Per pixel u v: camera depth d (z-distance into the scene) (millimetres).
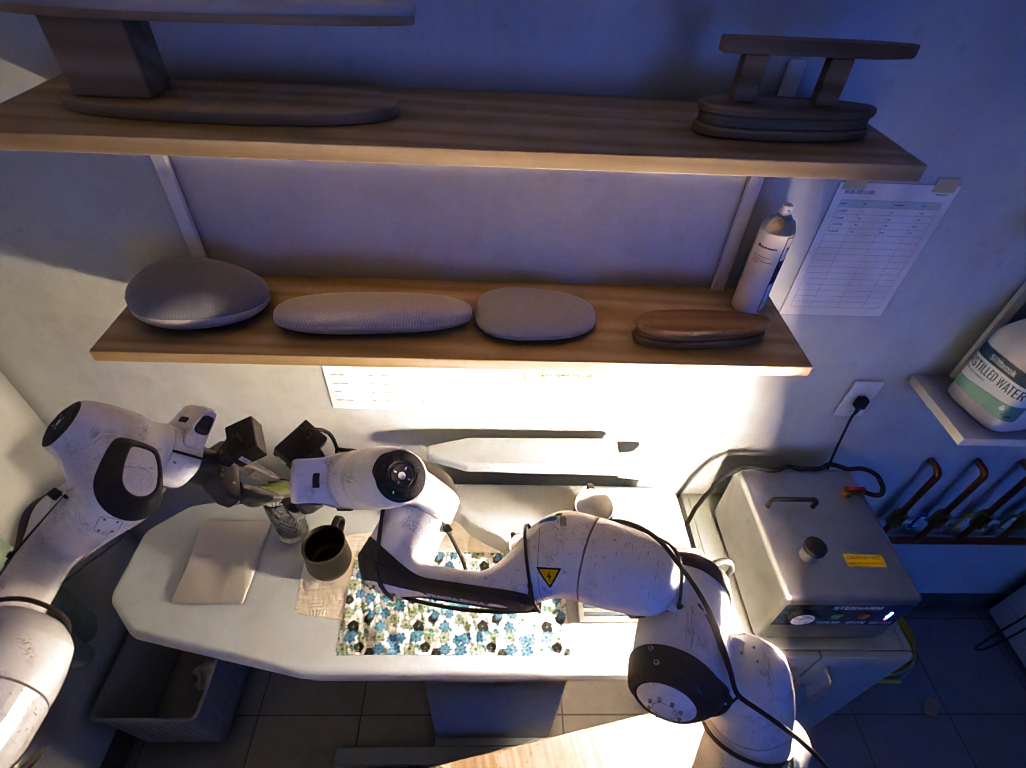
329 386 1269
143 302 872
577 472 1303
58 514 685
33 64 808
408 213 977
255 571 1172
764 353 948
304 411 1329
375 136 684
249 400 1301
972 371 1156
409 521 751
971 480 1562
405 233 1005
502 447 1325
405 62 812
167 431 798
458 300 948
